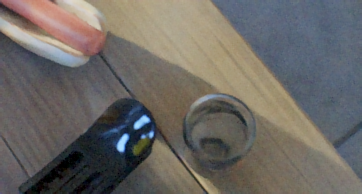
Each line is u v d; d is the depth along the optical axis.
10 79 0.466
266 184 0.444
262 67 0.465
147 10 0.477
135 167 0.433
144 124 0.412
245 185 0.444
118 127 0.418
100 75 0.465
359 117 1.377
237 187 0.444
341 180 0.444
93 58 0.469
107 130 0.421
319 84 1.396
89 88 0.463
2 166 0.449
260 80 0.463
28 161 0.450
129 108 0.415
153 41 0.471
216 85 0.462
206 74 0.464
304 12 1.439
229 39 0.471
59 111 0.459
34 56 0.470
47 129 0.456
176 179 0.446
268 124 0.455
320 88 1.394
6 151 0.452
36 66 0.468
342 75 1.401
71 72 0.466
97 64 0.468
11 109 0.460
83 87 0.463
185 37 0.472
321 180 0.444
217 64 0.466
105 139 0.422
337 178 0.444
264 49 1.418
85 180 0.420
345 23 1.432
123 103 0.417
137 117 0.413
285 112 0.457
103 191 0.417
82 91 0.463
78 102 0.461
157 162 0.449
